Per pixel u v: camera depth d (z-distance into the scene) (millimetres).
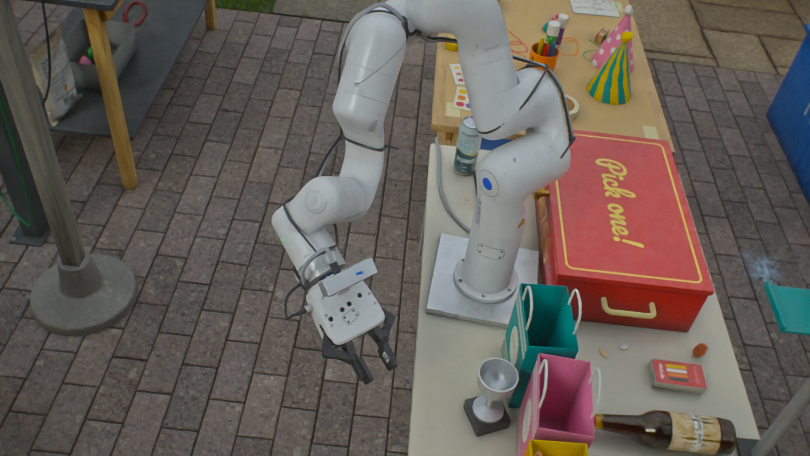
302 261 1192
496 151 1243
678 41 3755
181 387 2058
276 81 3159
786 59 3728
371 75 1134
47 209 1973
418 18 1173
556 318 1296
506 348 1315
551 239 1431
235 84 3113
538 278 1489
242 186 2669
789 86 3151
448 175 1691
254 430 1987
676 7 4025
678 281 1347
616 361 1359
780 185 2979
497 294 1416
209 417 2000
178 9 3110
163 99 2990
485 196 1267
